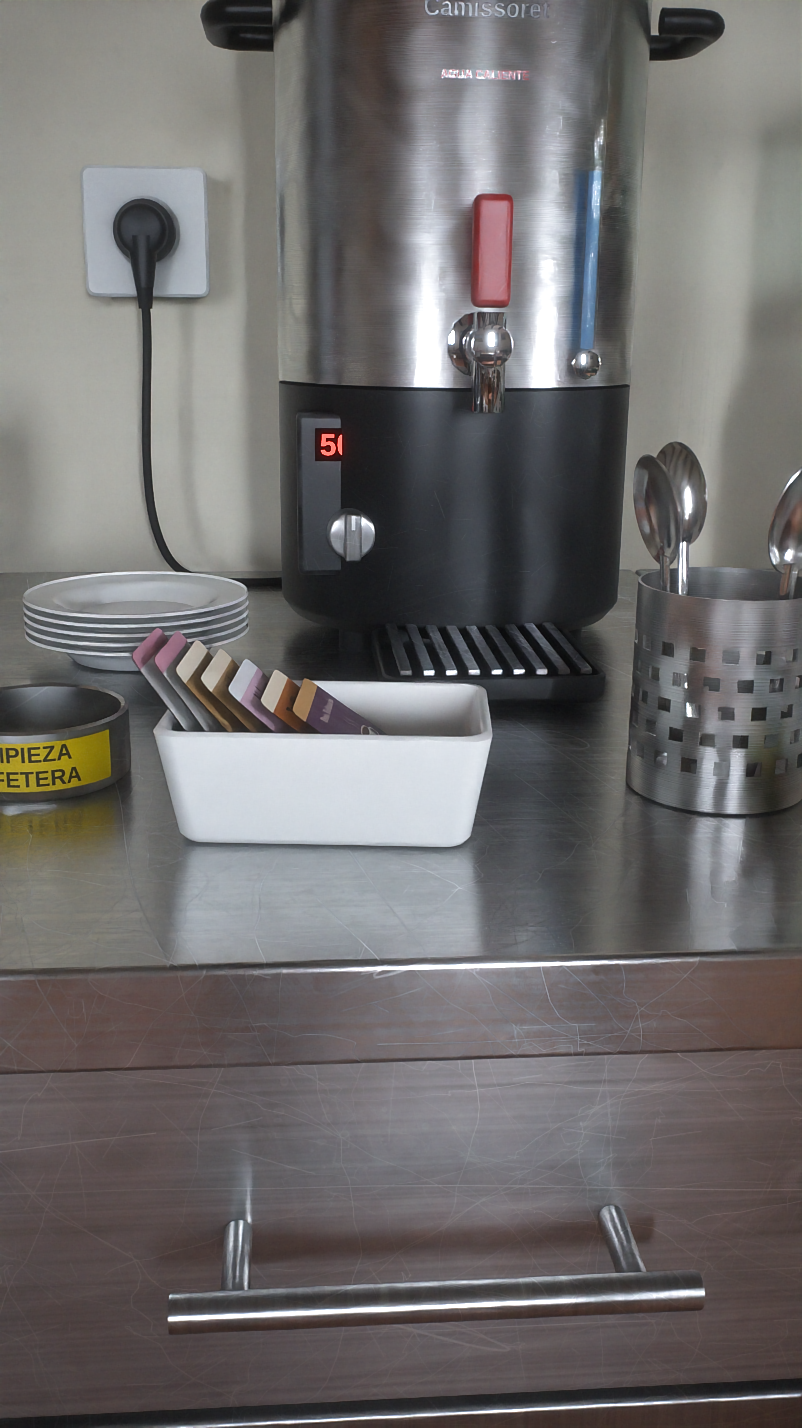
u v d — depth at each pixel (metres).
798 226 0.971
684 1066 0.443
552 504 0.727
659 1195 0.457
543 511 0.726
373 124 0.671
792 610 0.495
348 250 0.695
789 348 0.996
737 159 0.955
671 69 0.935
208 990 0.393
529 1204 0.454
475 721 0.501
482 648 0.682
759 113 0.947
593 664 0.666
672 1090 0.445
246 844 0.483
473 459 0.707
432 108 0.659
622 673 0.723
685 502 0.542
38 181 0.925
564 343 0.705
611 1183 0.454
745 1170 0.457
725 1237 0.464
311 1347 0.464
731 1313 0.474
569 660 0.670
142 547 1.001
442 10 0.644
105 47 0.905
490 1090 0.440
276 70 0.726
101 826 0.498
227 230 0.943
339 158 0.686
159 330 0.959
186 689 0.478
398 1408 0.478
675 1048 0.410
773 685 0.513
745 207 0.965
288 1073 0.433
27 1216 0.441
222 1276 0.423
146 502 0.930
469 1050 0.405
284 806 0.472
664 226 0.964
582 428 0.726
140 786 0.541
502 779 0.554
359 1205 0.449
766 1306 0.474
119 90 0.913
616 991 0.403
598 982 0.402
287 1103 0.436
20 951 0.400
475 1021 0.402
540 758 0.581
